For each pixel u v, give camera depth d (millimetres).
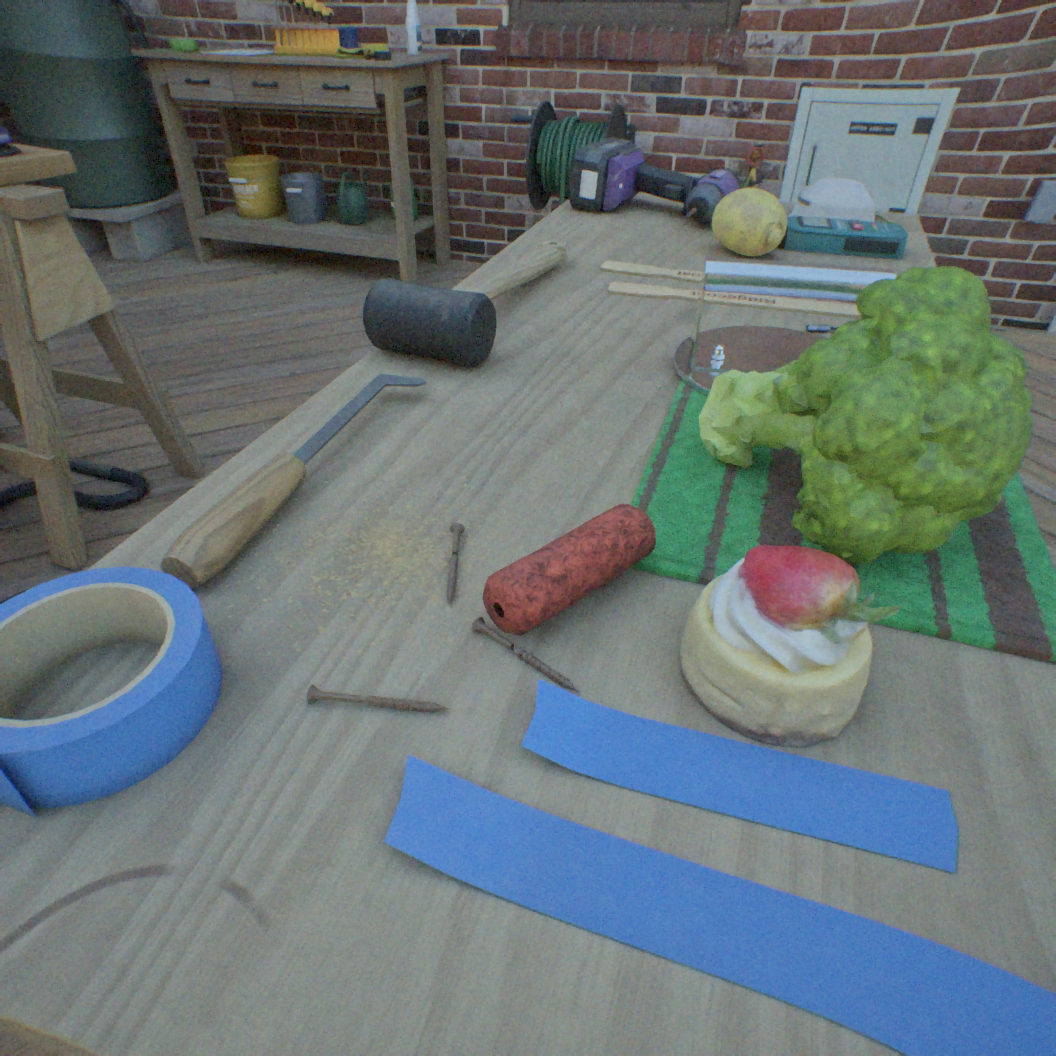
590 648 345
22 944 239
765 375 433
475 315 567
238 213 3396
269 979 229
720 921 243
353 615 362
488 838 266
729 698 299
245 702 319
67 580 330
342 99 2756
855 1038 217
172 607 316
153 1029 219
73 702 318
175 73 2931
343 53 2771
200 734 305
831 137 2661
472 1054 213
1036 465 1988
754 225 804
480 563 396
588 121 2935
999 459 327
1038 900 251
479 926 243
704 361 585
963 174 2606
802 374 350
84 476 1928
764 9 2536
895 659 340
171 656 293
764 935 239
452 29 2910
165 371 2458
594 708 314
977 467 328
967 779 288
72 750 261
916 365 319
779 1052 214
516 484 460
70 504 1555
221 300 3023
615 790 284
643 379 585
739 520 422
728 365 578
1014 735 305
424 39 2968
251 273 3301
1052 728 308
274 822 273
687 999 224
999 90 2461
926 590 373
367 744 301
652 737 304
